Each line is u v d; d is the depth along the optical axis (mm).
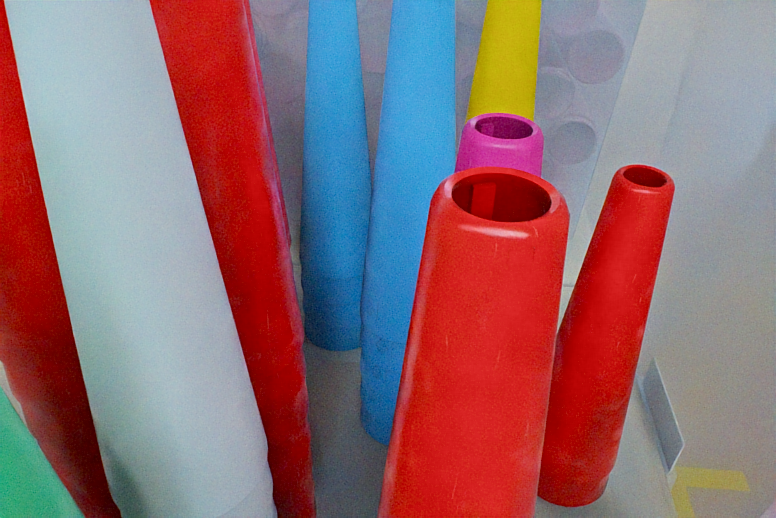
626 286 365
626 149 2147
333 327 580
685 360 1297
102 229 190
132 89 176
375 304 437
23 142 245
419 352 166
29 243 262
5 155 243
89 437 323
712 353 1316
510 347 153
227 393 246
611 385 403
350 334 589
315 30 449
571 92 678
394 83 357
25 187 252
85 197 185
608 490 507
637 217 344
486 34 449
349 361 622
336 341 591
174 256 205
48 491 160
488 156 247
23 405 320
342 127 481
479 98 470
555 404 428
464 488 178
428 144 369
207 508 260
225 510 267
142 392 223
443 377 162
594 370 398
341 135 484
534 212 165
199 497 255
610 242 359
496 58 448
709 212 1807
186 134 261
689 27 3545
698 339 1352
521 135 271
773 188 1943
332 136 484
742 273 1560
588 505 496
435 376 164
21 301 273
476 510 182
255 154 279
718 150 2165
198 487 253
